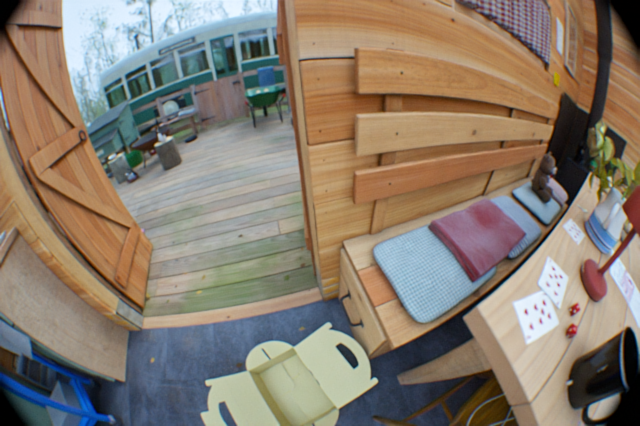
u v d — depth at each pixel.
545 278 0.169
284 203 1.567
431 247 0.557
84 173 0.627
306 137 0.441
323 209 0.564
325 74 0.345
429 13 0.274
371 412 0.530
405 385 0.595
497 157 0.596
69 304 0.404
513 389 0.095
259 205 1.573
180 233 1.390
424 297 0.450
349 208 0.589
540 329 0.123
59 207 0.418
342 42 0.307
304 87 0.352
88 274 0.536
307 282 1.047
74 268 0.455
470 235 0.547
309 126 0.408
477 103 0.462
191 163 2.381
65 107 0.411
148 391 0.521
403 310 0.465
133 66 3.488
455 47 0.336
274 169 1.987
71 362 0.260
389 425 0.396
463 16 0.274
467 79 0.365
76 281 0.447
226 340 0.805
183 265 1.158
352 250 0.634
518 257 0.503
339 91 0.374
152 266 1.148
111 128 2.362
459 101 0.447
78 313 0.440
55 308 0.309
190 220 1.500
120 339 0.656
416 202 0.663
